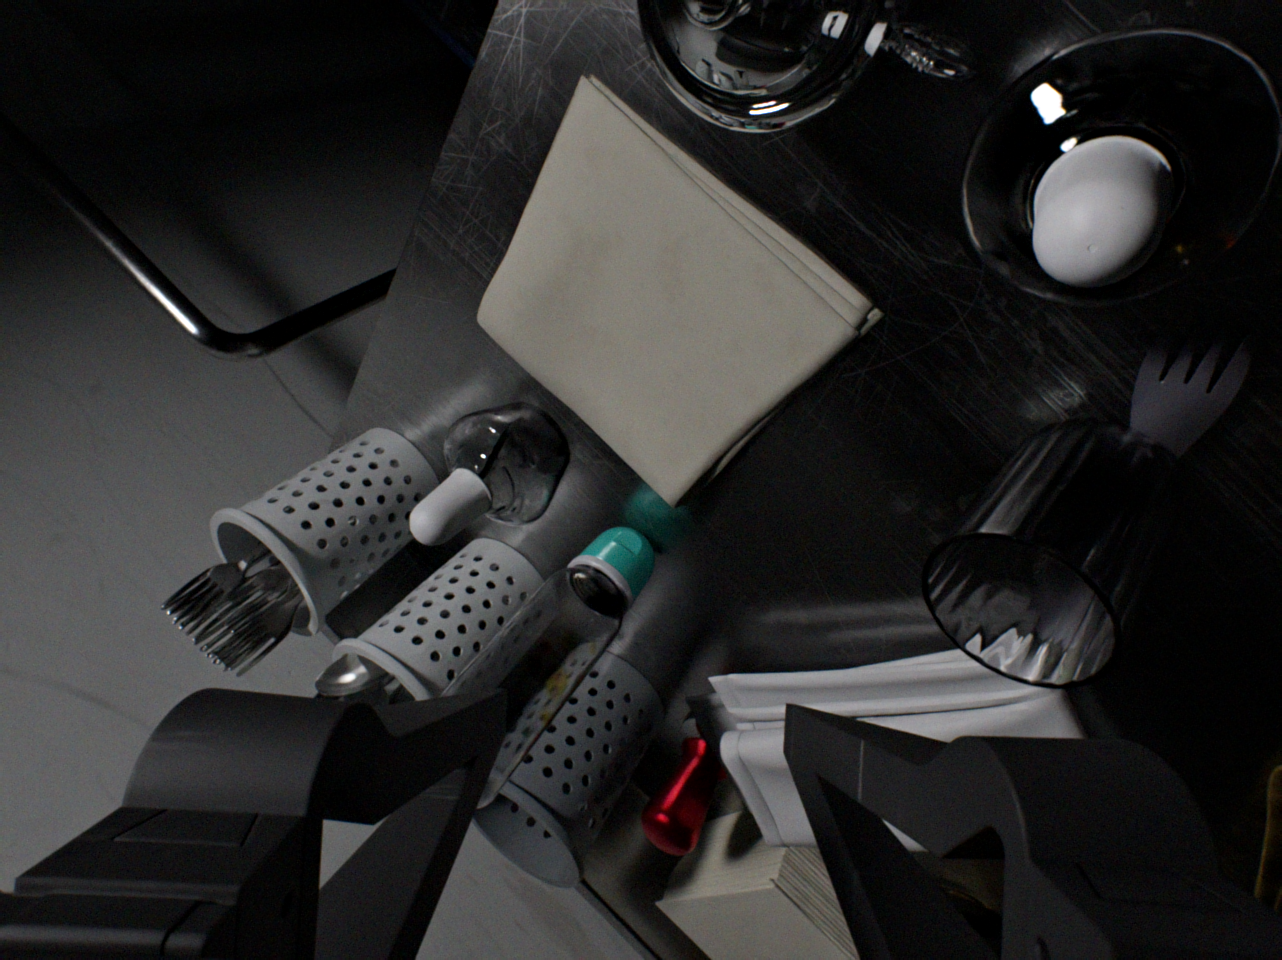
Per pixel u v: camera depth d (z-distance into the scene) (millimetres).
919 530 375
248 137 907
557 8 335
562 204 384
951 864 497
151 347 706
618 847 636
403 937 99
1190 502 299
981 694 371
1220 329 264
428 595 539
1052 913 67
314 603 495
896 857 113
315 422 751
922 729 383
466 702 127
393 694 539
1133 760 78
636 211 362
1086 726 382
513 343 440
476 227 430
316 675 627
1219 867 72
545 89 360
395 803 94
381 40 1151
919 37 237
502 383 489
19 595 554
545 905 622
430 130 1094
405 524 566
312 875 74
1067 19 243
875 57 227
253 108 937
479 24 1016
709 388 393
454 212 434
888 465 365
